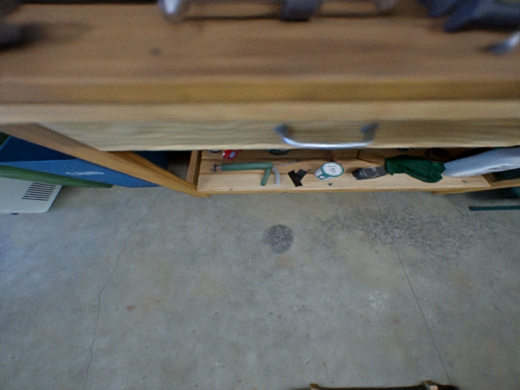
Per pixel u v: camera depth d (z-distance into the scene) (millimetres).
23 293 718
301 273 758
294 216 884
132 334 656
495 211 901
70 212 891
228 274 755
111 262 777
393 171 748
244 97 91
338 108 102
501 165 574
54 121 111
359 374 605
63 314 685
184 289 727
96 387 588
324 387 589
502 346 642
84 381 594
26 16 111
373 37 98
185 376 601
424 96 92
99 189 956
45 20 108
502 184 684
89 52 89
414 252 802
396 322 675
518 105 102
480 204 920
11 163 459
